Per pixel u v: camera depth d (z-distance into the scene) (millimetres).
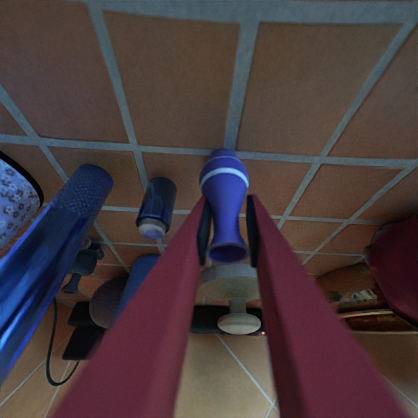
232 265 207
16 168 111
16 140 101
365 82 77
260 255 58
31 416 322
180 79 76
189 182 119
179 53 70
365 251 130
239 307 215
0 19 67
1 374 59
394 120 87
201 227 66
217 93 80
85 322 326
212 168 84
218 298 234
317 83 76
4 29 69
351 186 118
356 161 104
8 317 62
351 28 65
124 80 77
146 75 76
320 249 181
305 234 161
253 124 89
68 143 101
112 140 98
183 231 62
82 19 65
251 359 412
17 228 118
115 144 100
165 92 80
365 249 130
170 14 63
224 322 199
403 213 136
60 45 70
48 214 84
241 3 61
